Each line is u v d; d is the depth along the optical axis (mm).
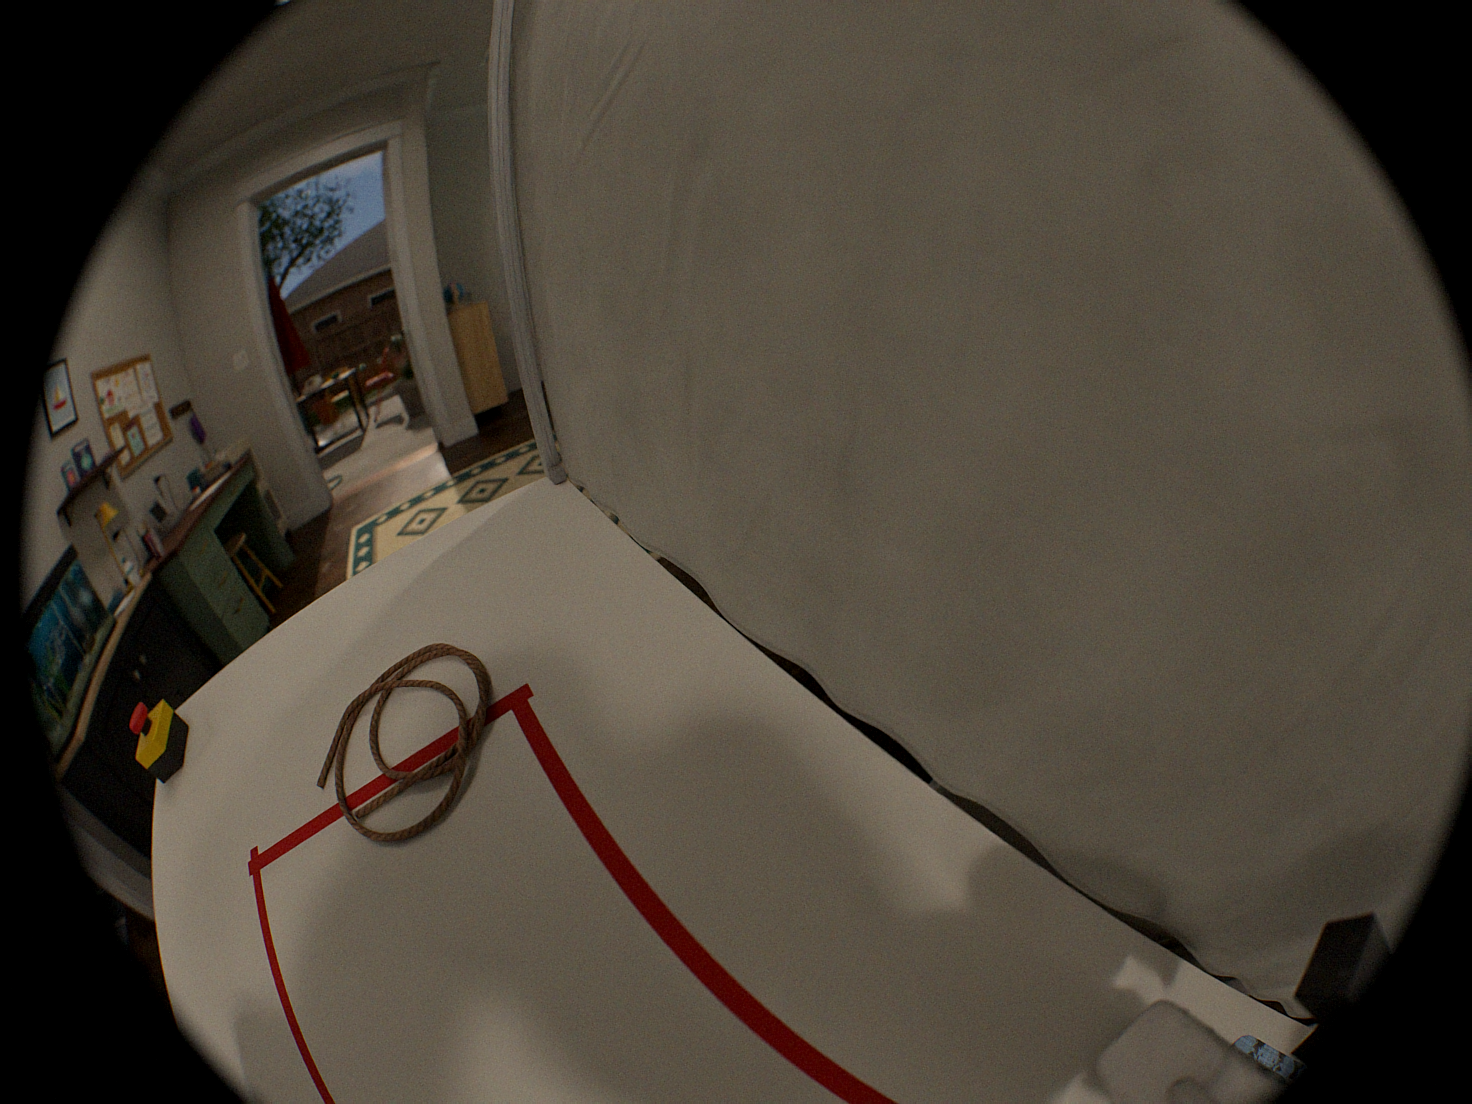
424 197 1507
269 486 1578
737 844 201
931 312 115
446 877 164
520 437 2587
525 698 268
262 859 113
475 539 415
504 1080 76
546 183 234
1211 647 85
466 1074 71
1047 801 167
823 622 249
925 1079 91
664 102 129
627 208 196
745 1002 134
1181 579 90
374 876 148
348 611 324
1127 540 98
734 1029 122
